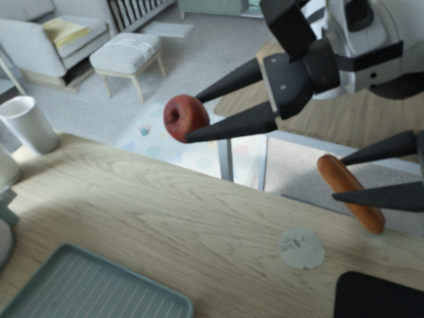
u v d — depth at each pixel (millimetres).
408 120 595
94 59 2117
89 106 2343
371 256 425
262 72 374
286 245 386
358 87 312
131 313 391
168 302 397
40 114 596
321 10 543
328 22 341
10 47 2213
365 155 429
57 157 627
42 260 462
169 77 2556
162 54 2873
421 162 371
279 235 460
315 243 385
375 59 283
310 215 480
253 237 461
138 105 2297
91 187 560
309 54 312
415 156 528
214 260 440
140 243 469
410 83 382
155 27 3317
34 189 568
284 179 1670
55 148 648
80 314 395
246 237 462
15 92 2587
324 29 349
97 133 2095
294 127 608
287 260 370
